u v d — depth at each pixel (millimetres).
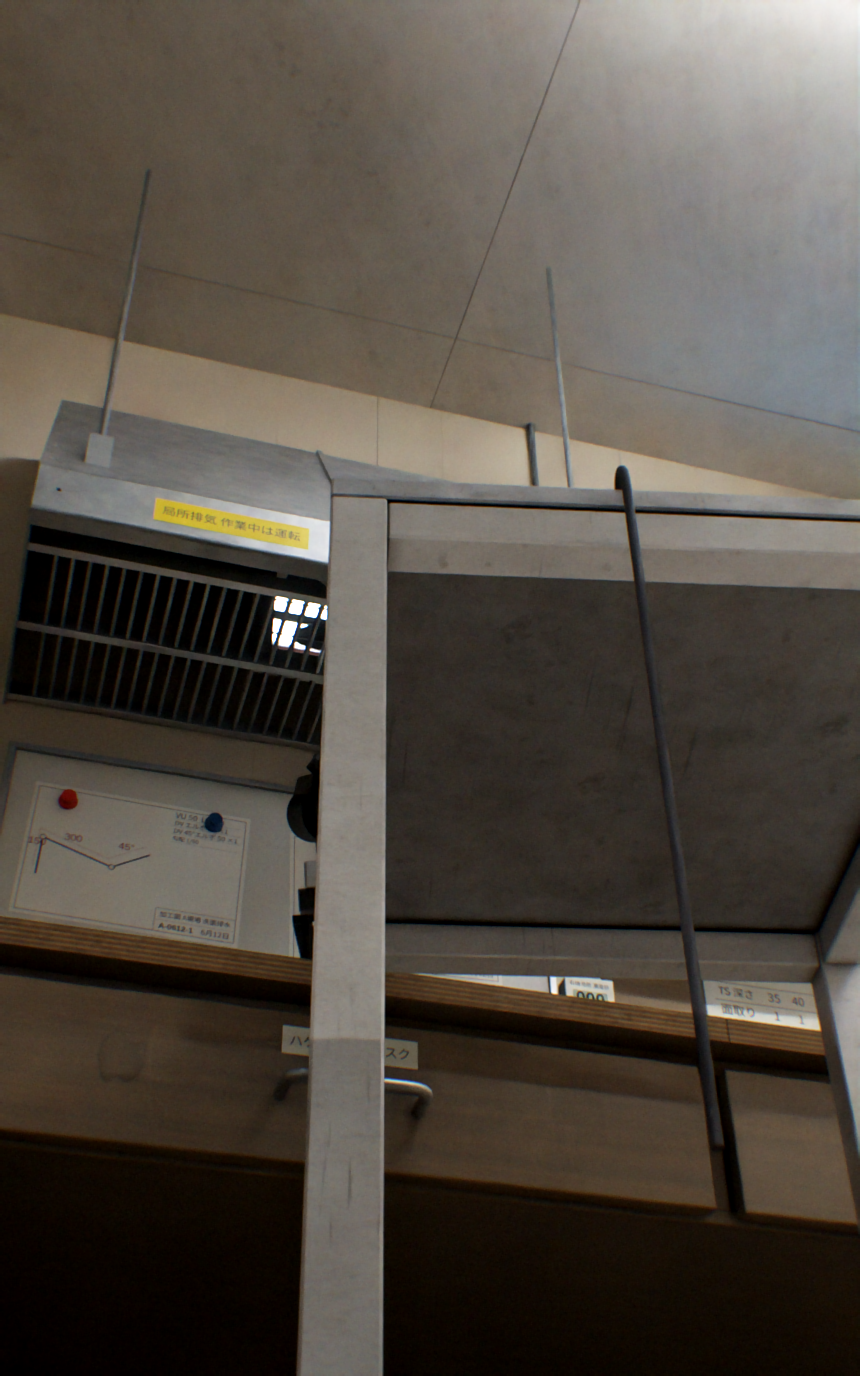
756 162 2597
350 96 2502
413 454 2871
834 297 2796
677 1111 1320
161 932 2098
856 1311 1437
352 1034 691
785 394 2956
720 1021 1375
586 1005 1347
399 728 1068
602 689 1041
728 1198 1303
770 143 2572
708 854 1183
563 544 900
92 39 2427
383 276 2752
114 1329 1448
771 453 3063
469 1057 1297
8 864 2099
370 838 758
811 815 1147
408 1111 1252
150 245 2700
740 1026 1378
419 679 1031
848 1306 1427
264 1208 1252
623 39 2438
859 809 1143
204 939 2110
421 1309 1420
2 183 2609
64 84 2481
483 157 2584
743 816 1147
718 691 1044
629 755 1093
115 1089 1195
